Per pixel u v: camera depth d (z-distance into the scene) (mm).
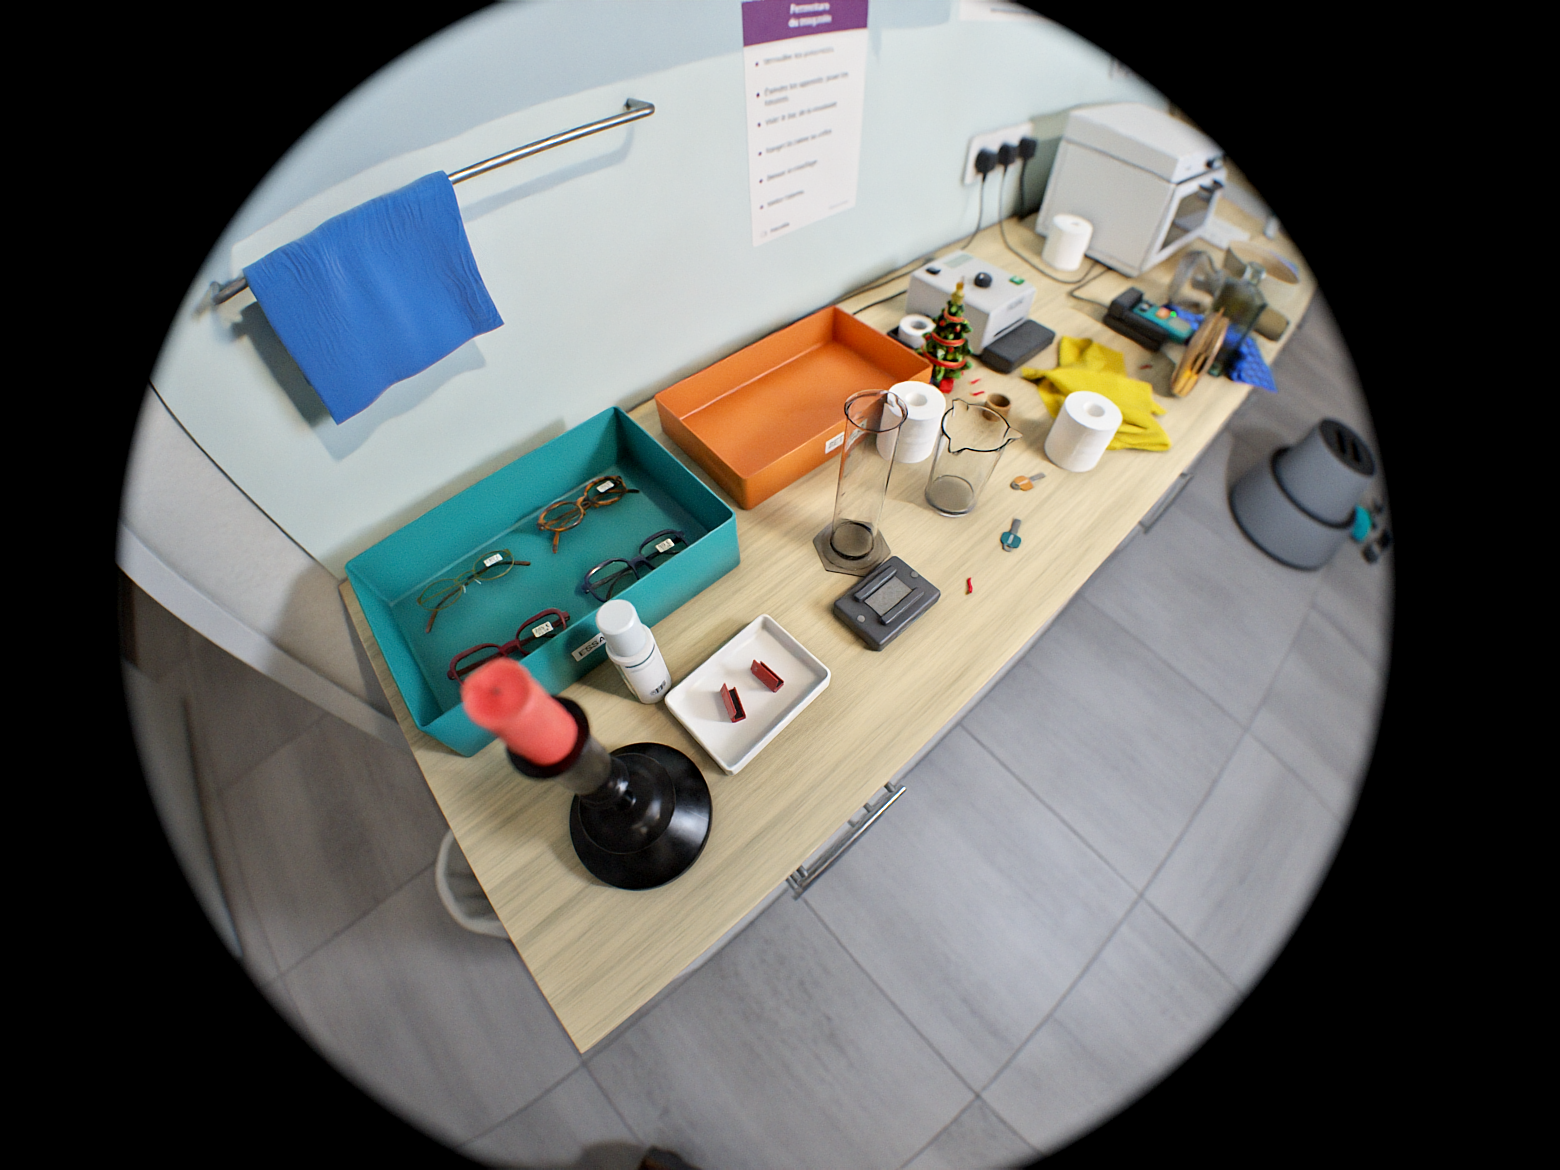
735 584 635
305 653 695
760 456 738
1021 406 778
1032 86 870
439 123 425
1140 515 666
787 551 657
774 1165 952
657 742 540
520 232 543
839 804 503
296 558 608
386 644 526
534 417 706
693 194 641
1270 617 1558
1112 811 1300
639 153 565
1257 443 1962
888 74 684
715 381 778
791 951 1181
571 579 644
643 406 807
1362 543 1691
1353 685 1413
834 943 1186
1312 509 1520
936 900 1222
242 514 532
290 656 670
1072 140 885
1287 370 2222
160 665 1621
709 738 537
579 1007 421
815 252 835
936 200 930
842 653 583
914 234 956
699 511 656
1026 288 799
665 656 590
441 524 616
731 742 534
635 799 441
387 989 1139
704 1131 994
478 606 629
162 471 442
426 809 1371
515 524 689
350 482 592
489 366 620
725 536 584
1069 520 665
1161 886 1196
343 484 587
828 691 561
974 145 876
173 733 1403
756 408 790
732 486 678
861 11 587
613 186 573
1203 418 760
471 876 1096
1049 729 1422
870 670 572
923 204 916
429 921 1225
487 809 510
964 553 645
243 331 424
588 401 746
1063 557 637
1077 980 1109
